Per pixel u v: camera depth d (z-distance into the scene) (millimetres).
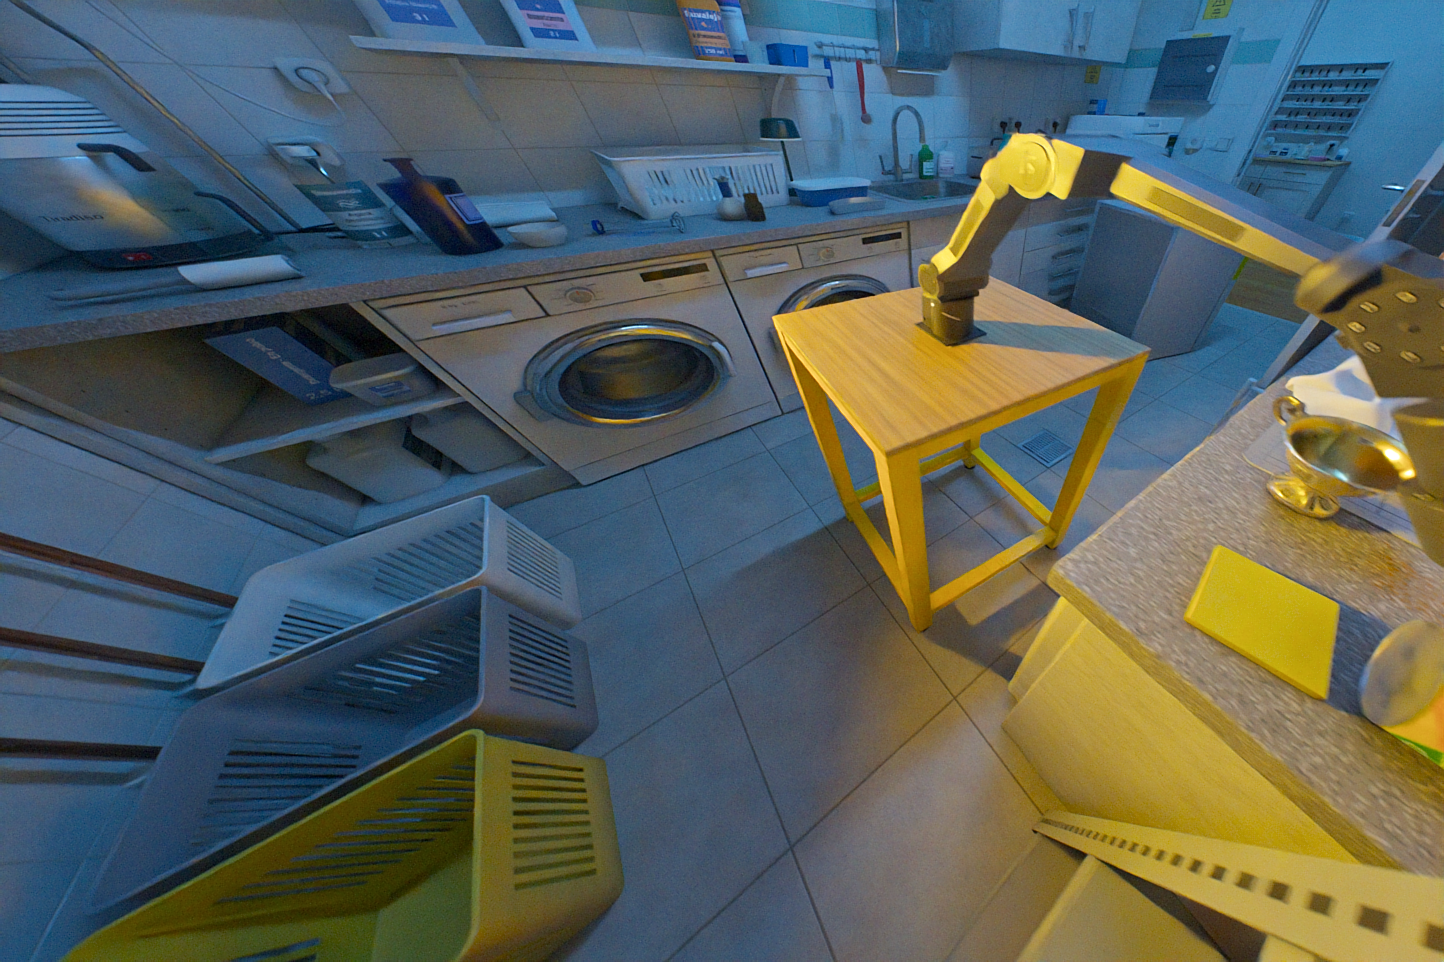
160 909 448
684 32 1250
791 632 971
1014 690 812
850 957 604
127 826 487
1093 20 1751
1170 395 1814
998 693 879
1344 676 263
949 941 617
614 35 1171
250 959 570
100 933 426
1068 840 512
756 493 1312
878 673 905
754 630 973
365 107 1000
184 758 553
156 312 654
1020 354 630
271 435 877
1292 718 244
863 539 1182
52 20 757
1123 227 1754
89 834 518
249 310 706
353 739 725
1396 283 197
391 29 862
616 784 750
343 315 1155
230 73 880
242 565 821
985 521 1242
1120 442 1551
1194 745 289
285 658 644
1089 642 336
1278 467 413
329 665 659
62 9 757
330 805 505
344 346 1072
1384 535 352
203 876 458
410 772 544
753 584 1065
